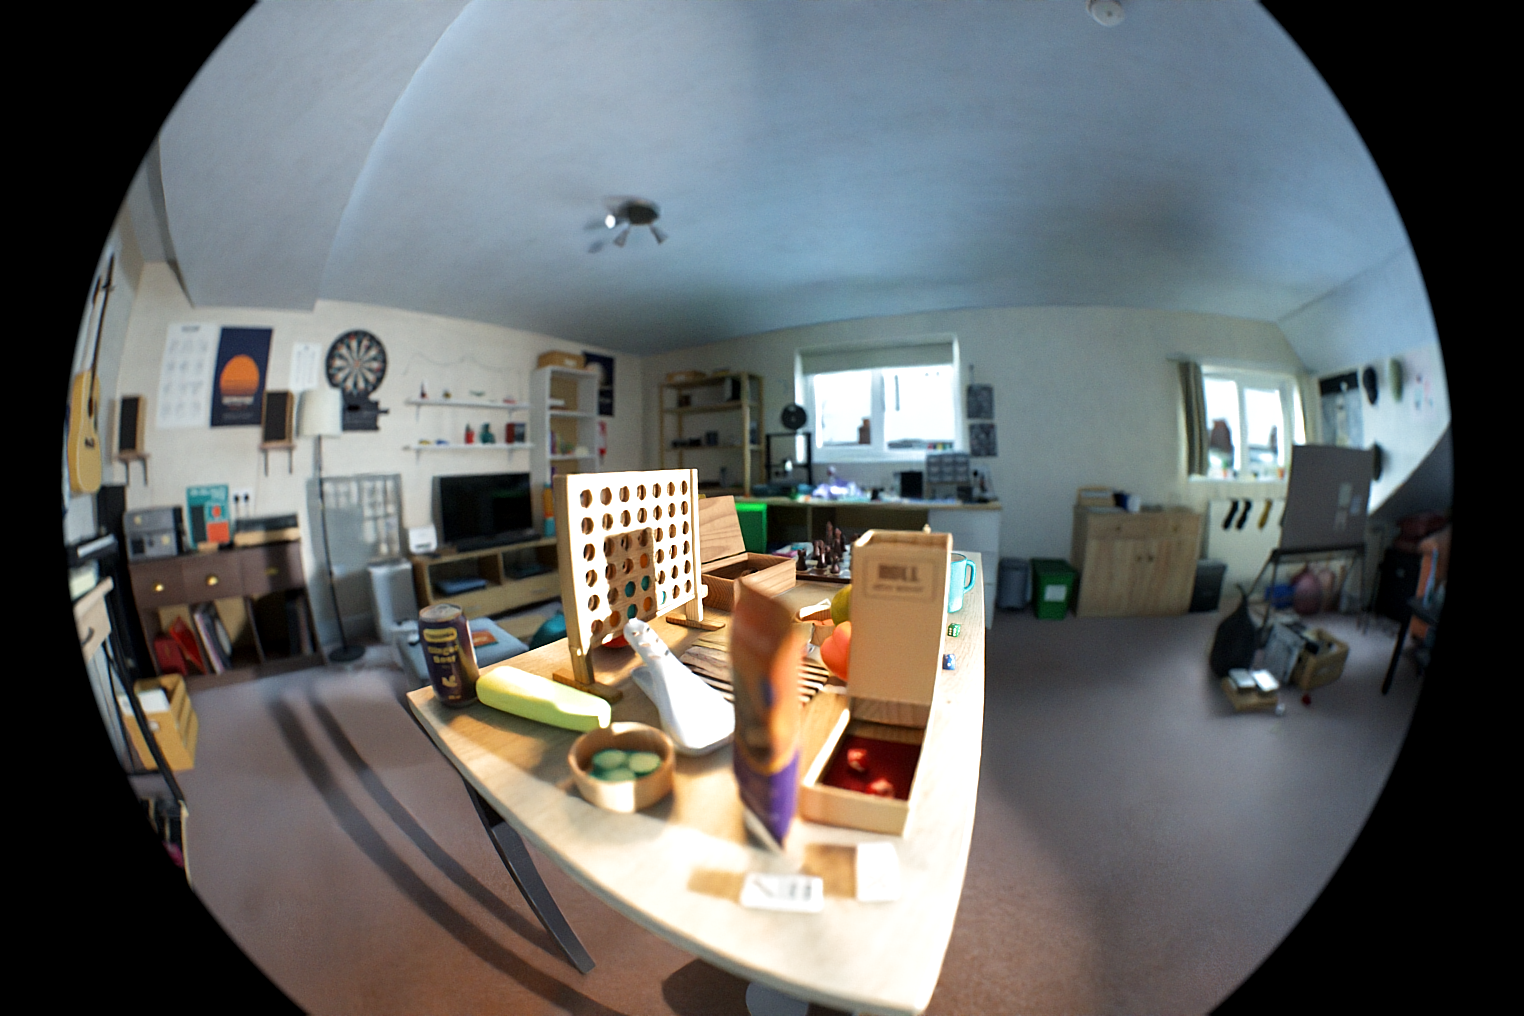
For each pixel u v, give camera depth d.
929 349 2.933
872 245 1.929
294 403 1.445
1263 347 1.470
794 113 1.004
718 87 0.878
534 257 1.833
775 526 3.586
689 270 2.239
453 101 0.671
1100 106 0.640
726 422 3.759
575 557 0.445
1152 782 0.715
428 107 0.647
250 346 1.094
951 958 0.428
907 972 0.112
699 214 1.641
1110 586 2.017
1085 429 2.377
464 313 2.379
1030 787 0.927
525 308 2.514
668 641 0.622
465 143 0.880
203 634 0.658
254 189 0.414
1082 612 2.141
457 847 0.672
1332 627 0.698
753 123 1.056
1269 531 1.503
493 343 2.752
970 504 2.271
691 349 3.903
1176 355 1.853
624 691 0.463
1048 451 2.524
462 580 2.303
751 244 1.954
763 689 0.224
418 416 2.250
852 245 1.944
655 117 0.990
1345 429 0.801
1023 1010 0.215
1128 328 2.130
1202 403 1.743
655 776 0.274
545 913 0.394
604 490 0.513
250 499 1.173
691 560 0.672
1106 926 0.330
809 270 2.277
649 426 4.200
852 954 0.133
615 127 1.009
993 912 0.523
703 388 3.858
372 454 1.972
